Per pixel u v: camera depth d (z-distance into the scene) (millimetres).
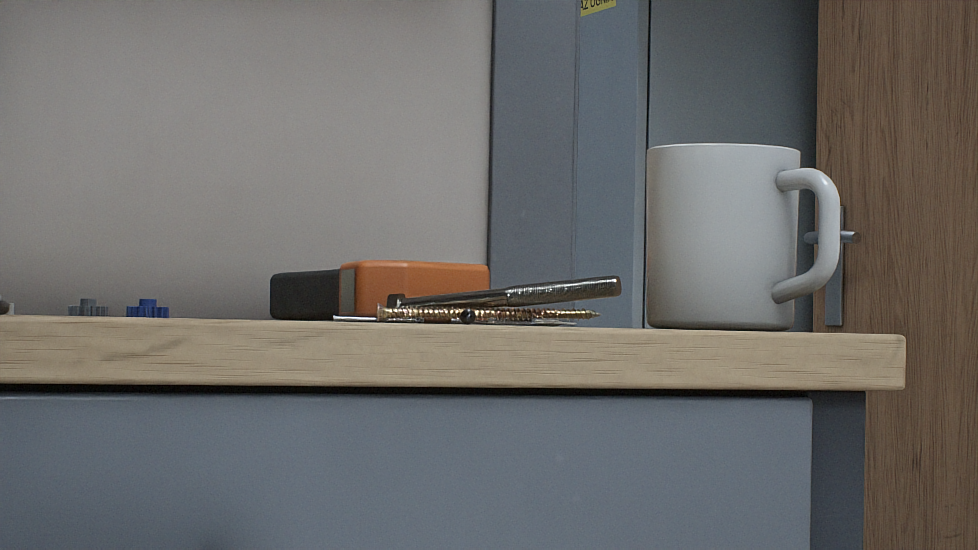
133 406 826
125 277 1425
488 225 1535
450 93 1526
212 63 1453
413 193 1513
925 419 2766
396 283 1290
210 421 839
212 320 837
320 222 1483
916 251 2797
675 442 927
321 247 1484
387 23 1507
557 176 1554
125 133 1426
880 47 2889
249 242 1462
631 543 917
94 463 820
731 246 1007
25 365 804
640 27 3080
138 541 826
